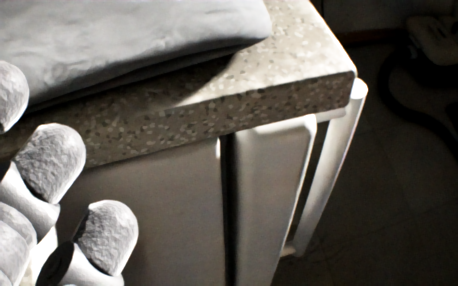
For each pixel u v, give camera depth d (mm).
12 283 85
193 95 190
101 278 98
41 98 187
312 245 1044
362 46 1335
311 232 489
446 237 955
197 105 188
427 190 1037
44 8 229
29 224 91
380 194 1068
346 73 183
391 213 1034
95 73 184
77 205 264
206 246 363
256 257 416
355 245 1018
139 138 200
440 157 1074
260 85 186
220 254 387
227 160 306
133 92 197
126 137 198
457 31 1042
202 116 194
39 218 94
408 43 1152
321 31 197
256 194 295
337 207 1078
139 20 197
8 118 84
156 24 191
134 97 195
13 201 91
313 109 202
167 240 336
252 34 179
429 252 952
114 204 106
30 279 161
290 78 185
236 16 183
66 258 97
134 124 191
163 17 193
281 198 308
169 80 196
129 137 198
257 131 240
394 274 954
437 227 978
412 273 940
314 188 404
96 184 247
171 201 281
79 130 192
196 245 356
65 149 98
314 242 1046
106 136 194
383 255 986
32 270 163
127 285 417
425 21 1083
